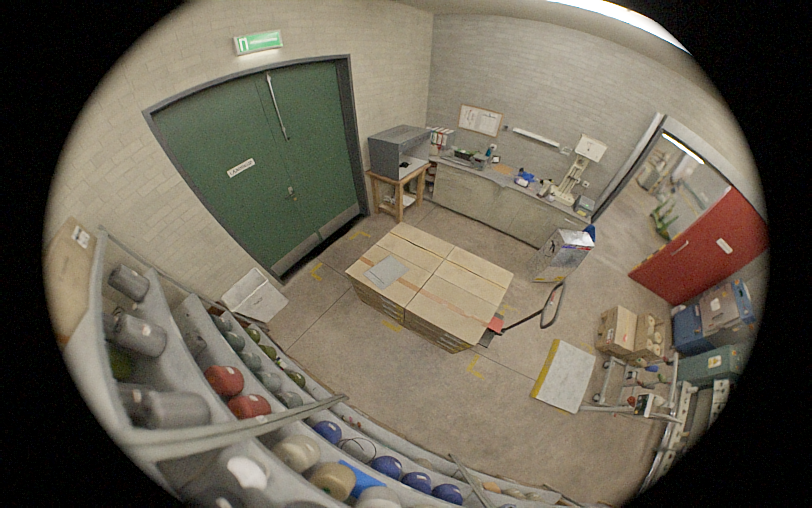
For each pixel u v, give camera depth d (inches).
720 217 36.48
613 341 64.11
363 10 37.01
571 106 63.42
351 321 85.67
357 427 49.75
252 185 61.71
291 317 85.15
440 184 117.23
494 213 110.87
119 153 18.19
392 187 129.72
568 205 85.13
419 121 109.12
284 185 73.40
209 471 9.72
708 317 44.38
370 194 115.21
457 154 102.57
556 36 40.64
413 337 82.01
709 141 26.11
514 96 75.45
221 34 18.70
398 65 68.64
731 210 29.62
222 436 12.16
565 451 44.89
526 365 72.74
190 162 39.11
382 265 69.94
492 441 53.31
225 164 49.08
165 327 22.66
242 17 18.20
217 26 16.12
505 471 43.69
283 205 78.41
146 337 17.13
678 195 121.17
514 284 97.91
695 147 32.16
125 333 13.66
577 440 47.08
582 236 76.60
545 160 92.37
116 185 20.85
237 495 8.37
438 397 66.34
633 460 29.65
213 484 8.35
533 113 77.12
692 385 37.23
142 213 30.02
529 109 76.65
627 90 41.10
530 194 89.18
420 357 76.71
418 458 42.69
